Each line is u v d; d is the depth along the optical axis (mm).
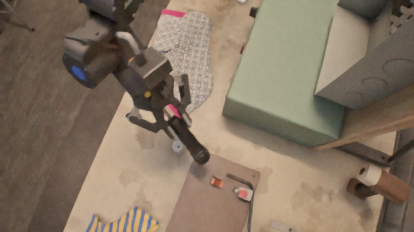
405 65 281
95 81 310
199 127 632
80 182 1455
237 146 620
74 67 306
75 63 297
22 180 1466
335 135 475
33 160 1497
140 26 1720
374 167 453
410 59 268
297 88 498
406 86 318
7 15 1763
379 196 589
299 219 579
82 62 285
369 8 474
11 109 1577
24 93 1604
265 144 622
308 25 534
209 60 672
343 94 412
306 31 530
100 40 293
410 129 614
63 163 1480
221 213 566
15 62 1662
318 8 545
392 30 355
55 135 1536
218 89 656
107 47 313
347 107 488
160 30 668
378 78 330
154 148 619
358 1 471
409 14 332
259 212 583
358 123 423
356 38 484
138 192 594
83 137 1520
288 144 622
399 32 241
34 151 1511
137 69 299
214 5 718
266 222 578
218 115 639
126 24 326
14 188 1453
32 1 1789
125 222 573
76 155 1492
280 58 514
